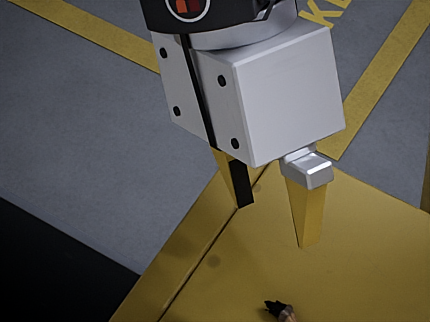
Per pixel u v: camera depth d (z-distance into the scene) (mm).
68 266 1201
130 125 2034
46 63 2119
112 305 1217
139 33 2138
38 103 2074
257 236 769
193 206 785
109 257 1110
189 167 1979
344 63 2067
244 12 576
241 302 745
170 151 1999
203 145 2000
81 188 1974
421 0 2124
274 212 777
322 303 740
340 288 745
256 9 581
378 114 2005
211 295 749
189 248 768
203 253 766
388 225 765
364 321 732
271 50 604
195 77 632
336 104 633
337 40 2094
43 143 2028
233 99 608
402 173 1941
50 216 1138
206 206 784
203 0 570
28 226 1176
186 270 760
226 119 626
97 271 1160
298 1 2148
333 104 632
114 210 1947
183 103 671
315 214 648
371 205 774
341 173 789
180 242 771
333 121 636
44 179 1990
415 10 2113
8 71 2116
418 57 2061
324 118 632
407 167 1946
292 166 629
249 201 725
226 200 785
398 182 1932
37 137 2036
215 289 751
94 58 2116
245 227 773
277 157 624
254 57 600
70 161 2004
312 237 662
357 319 733
